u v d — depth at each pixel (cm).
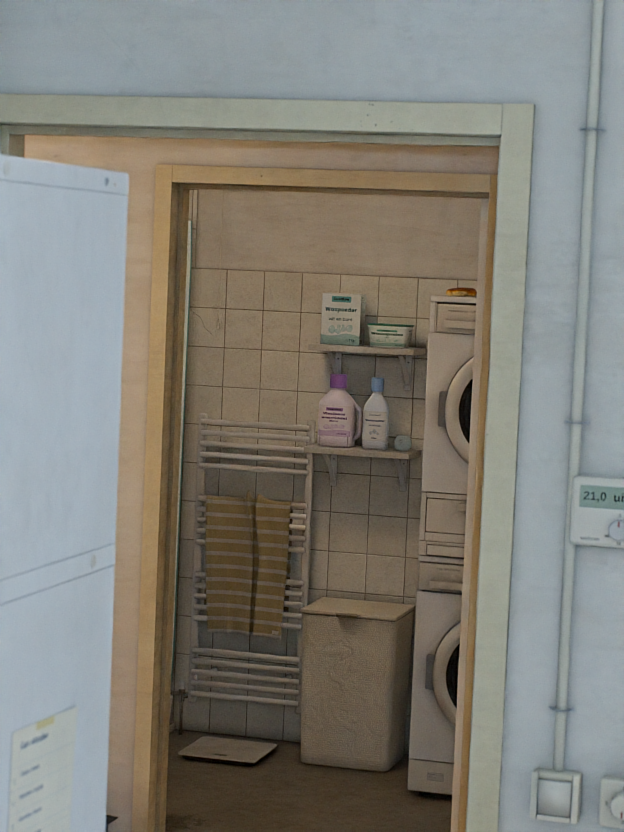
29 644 185.8
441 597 703.8
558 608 297.9
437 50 297.8
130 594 548.7
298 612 781.0
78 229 190.8
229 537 775.9
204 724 794.4
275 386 778.0
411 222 760.3
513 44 294.7
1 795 181.9
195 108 307.4
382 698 741.2
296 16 303.4
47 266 184.4
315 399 773.9
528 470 297.9
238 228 779.1
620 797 292.5
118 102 310.7
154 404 542.2
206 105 306.9
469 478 533.9
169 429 547.5
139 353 543.8
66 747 195.6
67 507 192.4
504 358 296.7
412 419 764.0
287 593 771.2
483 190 514.4
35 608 186.6
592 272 293.6
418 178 518.8
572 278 294.4
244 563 774.9
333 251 769.3
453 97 297.6
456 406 693.8
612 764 297.1
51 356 186.6
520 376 296.5
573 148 293.2
